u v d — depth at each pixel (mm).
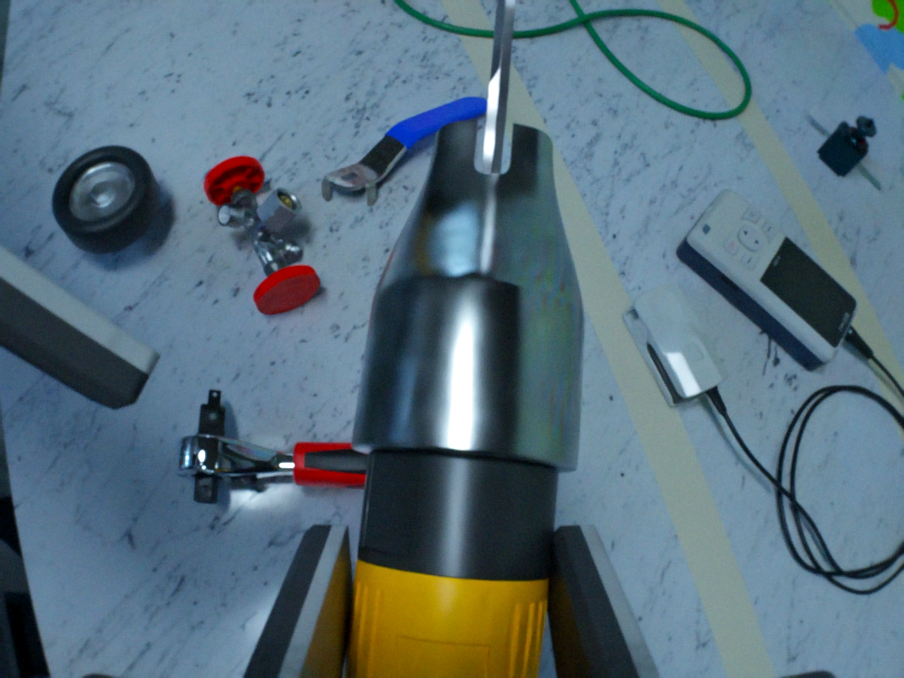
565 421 121
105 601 277
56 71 387
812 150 449
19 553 798
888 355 389
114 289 336
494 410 113
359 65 415
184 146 375
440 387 115
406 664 107
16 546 801
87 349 70
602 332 364
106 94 384
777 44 495
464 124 144
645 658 84
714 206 374
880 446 363
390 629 110
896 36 484
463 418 113
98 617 273
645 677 80
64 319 67
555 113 421
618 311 371
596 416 345
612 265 381
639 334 355
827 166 446
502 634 109
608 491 331
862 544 337
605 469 335
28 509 286
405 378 118
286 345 337
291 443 319
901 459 362
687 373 333
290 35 419
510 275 121
